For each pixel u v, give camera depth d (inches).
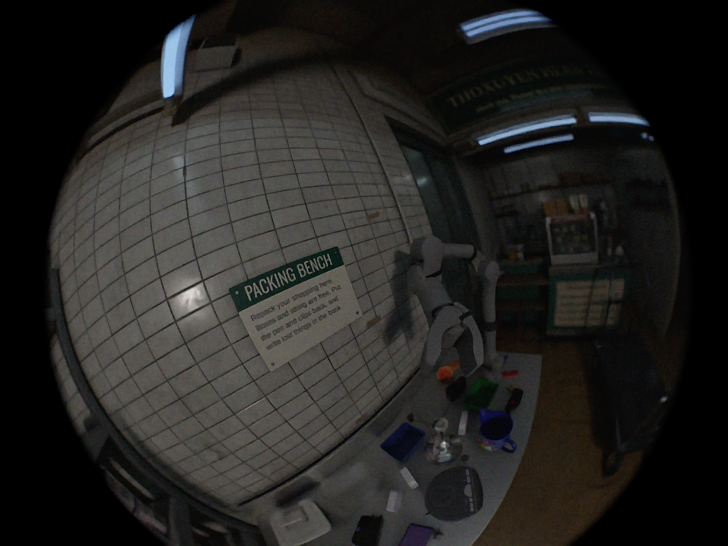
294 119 14.51
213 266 11.00
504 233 98.64
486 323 19.84
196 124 6.87
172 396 7.01
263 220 13.83
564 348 41.02
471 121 38.26
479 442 12.05
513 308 60.33
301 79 13.67
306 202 16.59
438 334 10.73
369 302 21.68
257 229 13.51
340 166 19.25
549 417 24.76
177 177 7.44
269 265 14.36
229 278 11.97
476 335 10.17
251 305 13.05
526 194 74.79
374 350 21.97
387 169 25.00
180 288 8.95
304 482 12.39
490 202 92.67
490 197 95.06
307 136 15.99
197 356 9.53
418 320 28.14
